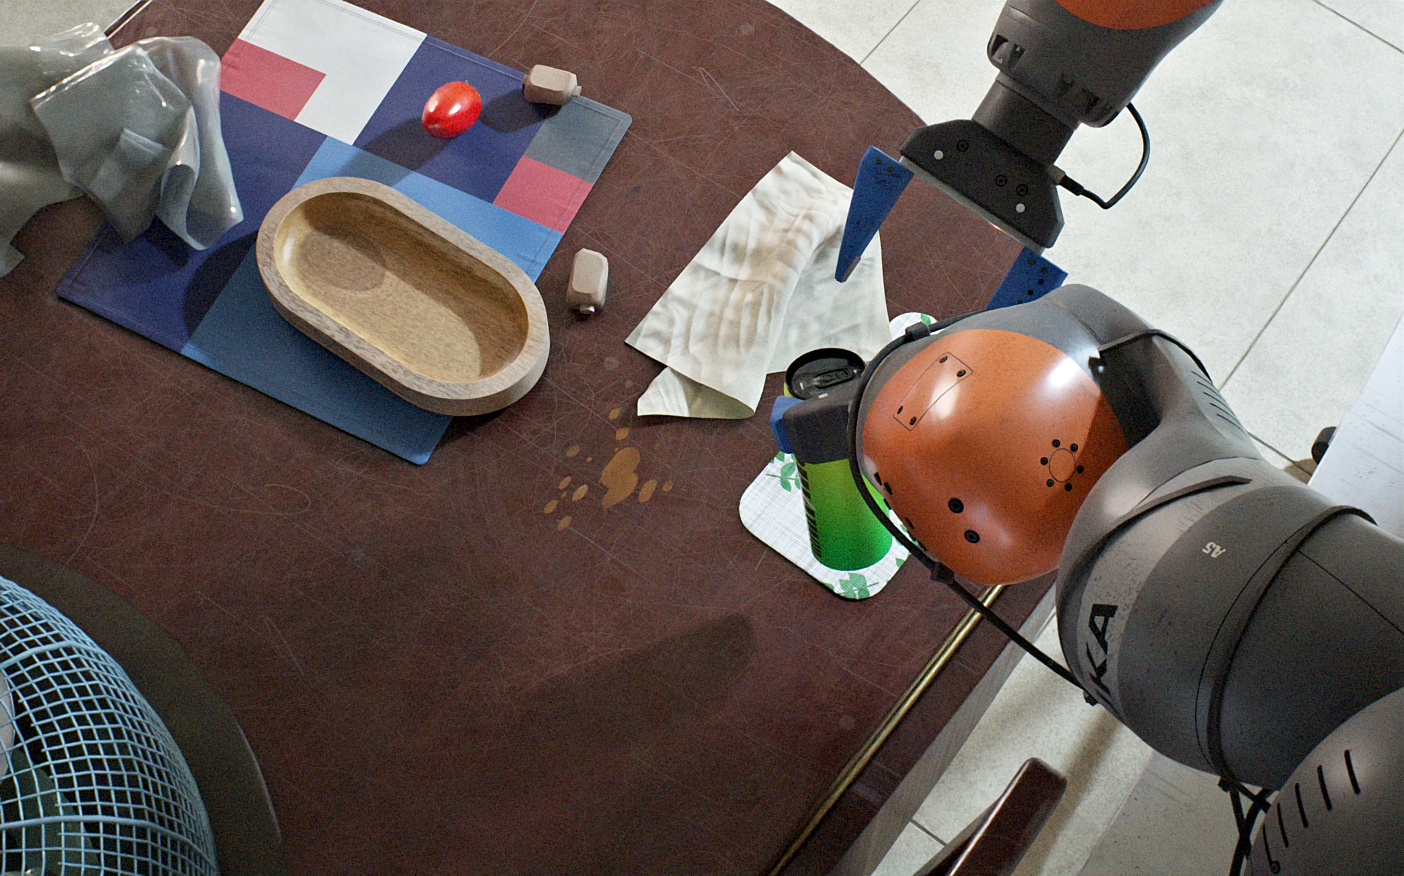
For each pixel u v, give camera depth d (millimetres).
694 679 1488
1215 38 2757
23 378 1612
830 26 2761
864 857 1554
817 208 1683
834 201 1690
